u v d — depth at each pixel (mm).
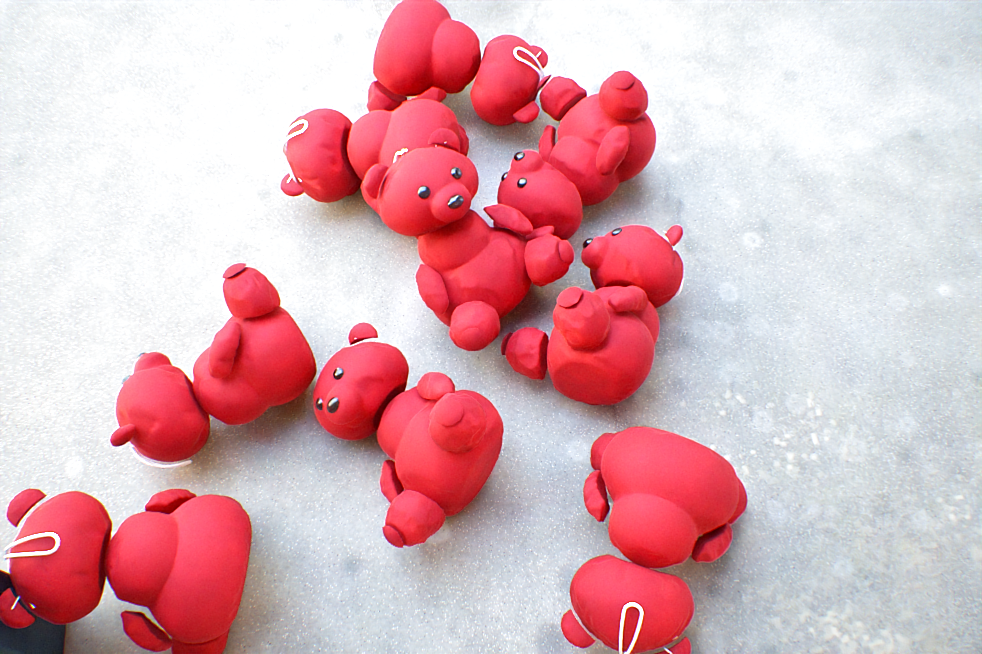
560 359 707
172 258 832
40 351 791
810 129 887
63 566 584
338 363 699
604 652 676
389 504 728
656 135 886
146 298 813
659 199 853
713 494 630
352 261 828
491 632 683
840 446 744
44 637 650
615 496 656
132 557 600
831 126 889
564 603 692
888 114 894
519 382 773
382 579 702
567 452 745
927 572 699
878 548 707
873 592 692
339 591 698
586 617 628
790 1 962
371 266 825
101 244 839
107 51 943
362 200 857
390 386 703
